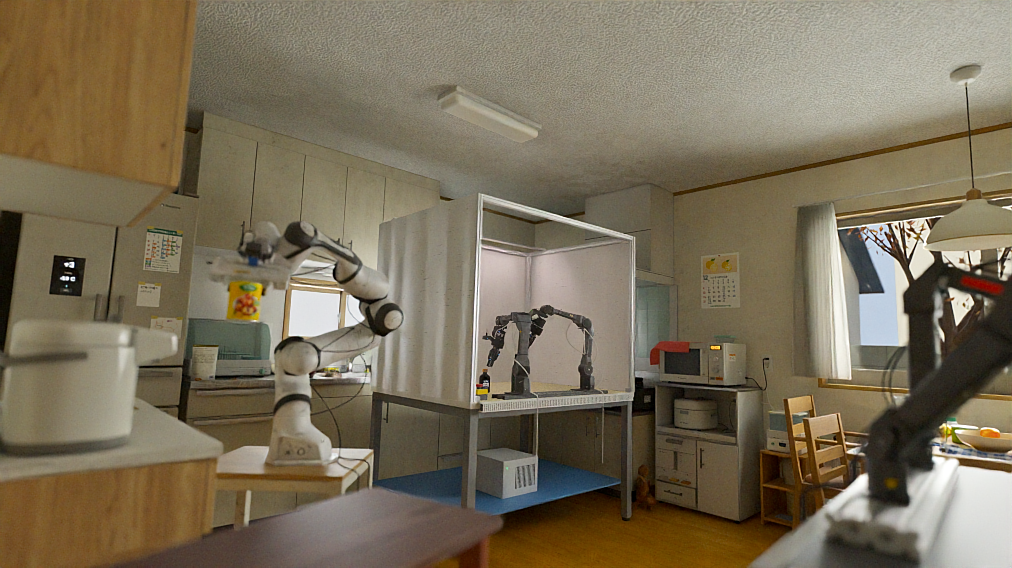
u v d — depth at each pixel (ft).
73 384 3.274
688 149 11.064
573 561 8.623
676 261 13.882
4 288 8.686
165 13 3.644
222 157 10.034
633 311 11.255
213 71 8.427
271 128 10.642
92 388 3.343
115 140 3.404
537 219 17.558
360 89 8.876
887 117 9.304
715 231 13.175
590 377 10.202
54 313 7.381
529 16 6.771
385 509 2.883
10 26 3.083
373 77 8.459
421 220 9.704
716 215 13.197
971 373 2.505
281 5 6.704
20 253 7.174
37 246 7.297
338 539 2.427
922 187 10.191
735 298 12.630
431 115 9.802
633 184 13.522
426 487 9.987
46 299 7.331
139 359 3.621
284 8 6.763
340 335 5.843
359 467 5.581
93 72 3.344
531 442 14.286
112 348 3.445
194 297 10.608
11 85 3.071
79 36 3.305
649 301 14.330
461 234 8.716
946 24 6.670
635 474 12.062
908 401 2.743
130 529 3.342
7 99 3.056
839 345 10.847
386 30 7.172
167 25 3.648
